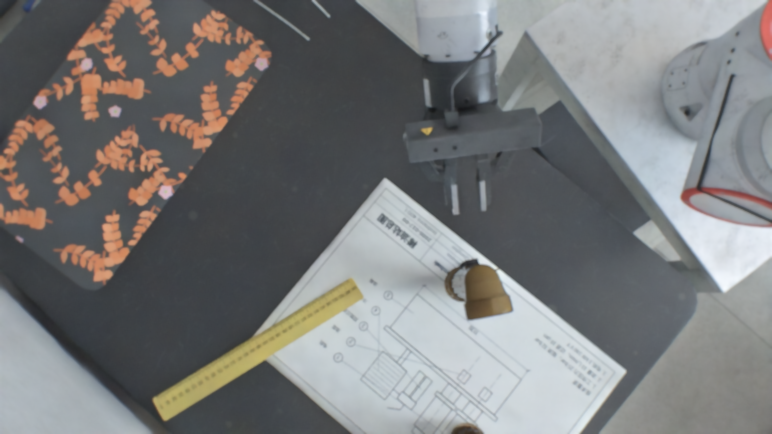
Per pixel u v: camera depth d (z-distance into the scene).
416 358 0.834
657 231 1.381
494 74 0.612
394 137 0.869
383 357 0.834
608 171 1.293
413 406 0.827
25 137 0.865
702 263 0.847
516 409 0.827
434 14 0.575
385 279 0.846
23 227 0.850
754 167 0.619
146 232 0.853
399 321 0.840
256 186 0.860
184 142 0.865
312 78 0.878
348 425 0.824
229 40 0.882
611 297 0.845
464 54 0.592
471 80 0.597
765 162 0.611
